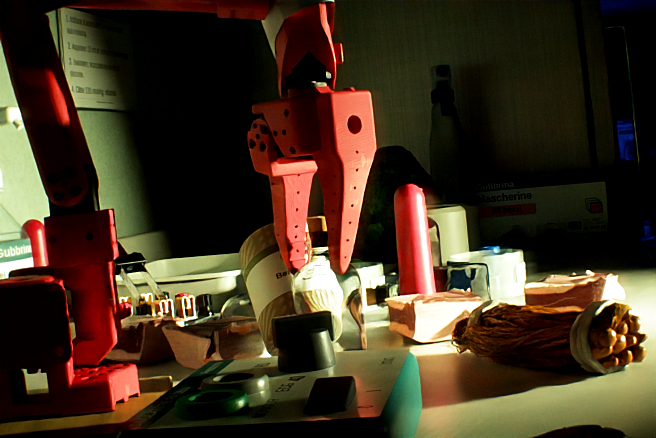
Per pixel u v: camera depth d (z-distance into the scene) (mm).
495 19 1760
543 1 1741
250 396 449
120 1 631
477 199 1606
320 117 600
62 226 594
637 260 1156
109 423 540
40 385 751
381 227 1478
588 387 579
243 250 757
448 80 1650
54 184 587
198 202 1649
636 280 994
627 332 615
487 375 644
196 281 1068
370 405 410
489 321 676
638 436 468
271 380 480
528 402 562
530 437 492
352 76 1814
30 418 565
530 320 646
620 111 11358
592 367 607
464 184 1634
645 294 898
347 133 600
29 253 891
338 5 1812
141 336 792
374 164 1499
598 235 1518
